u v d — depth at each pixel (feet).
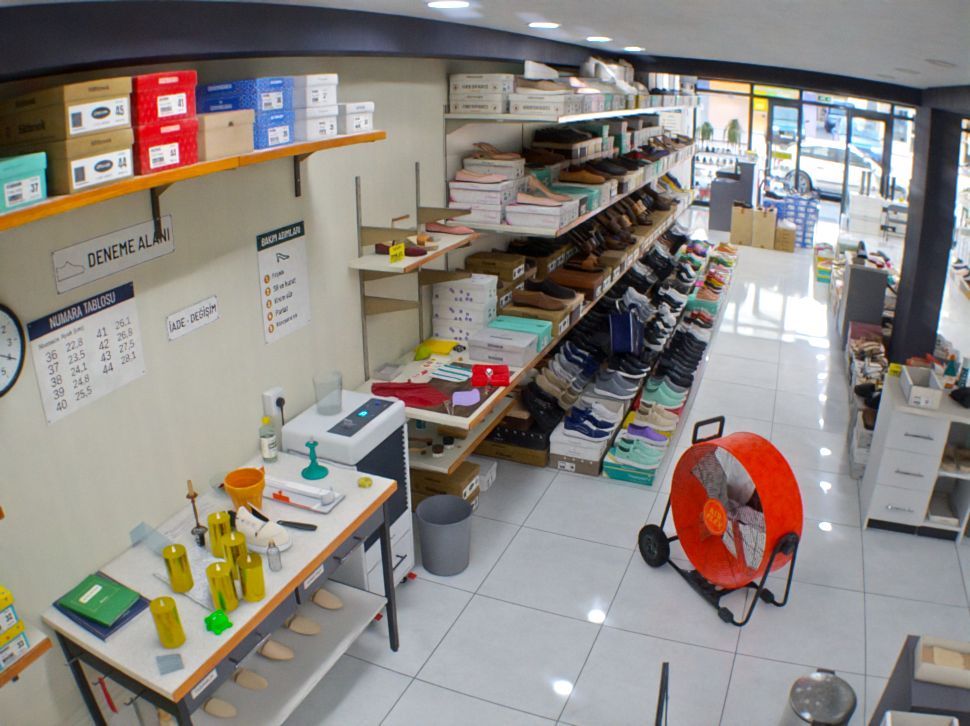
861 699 8.306
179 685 5.516
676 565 11.093
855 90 16.681
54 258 5.887
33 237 5.630
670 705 8.636
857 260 19.406
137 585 6.706
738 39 10.284
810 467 14.132
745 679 8.944
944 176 15.221
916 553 11.163
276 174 8.738
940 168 15.198
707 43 11.975
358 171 10.428
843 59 11.114
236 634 6.179
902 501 11.398
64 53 4.466
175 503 7.955
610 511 12.917
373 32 8.247
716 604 10.234
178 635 5.921
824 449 14.818
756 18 7.096
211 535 7.108
